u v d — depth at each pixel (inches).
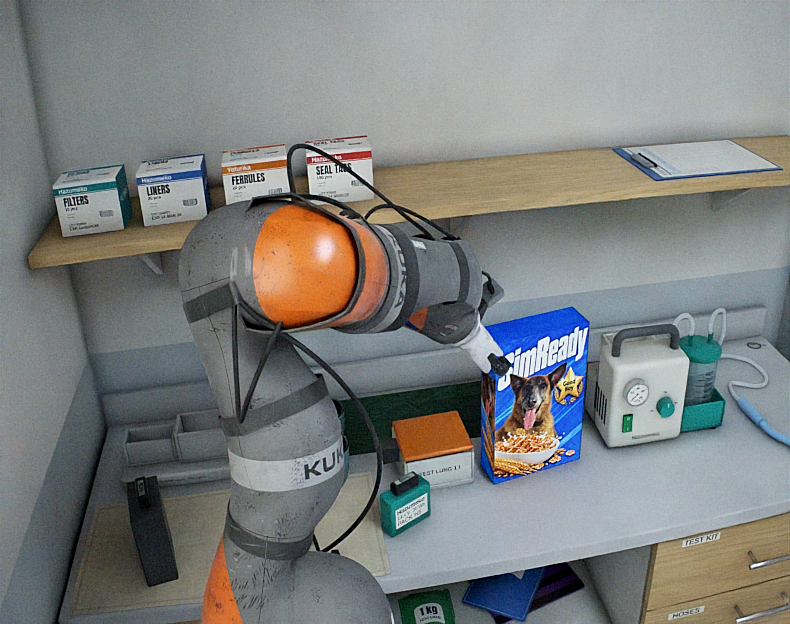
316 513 33.80
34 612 49.41
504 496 62.32
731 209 75.26
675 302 78.70
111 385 72.61
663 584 61.60
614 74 67.76
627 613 66.54
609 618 71.04
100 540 59.72
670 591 62.13
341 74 64.23
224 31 61.27
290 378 33.61
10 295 52.27
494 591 73.47
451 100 66.59
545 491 62.50
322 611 34.44
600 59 67.00
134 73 61.42
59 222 61.36
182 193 58.42
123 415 73.24
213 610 34.83
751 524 60.53
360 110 65.74
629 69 67.76
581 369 61.90
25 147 57.72
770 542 61.92
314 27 62.29
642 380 63.16
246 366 32.94
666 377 63.67
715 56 68.39
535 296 75.79
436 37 64.15
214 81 62.79
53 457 57.74
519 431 62.28
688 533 58.46
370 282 32.53
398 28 63.37
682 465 63.96
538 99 67.70
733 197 70.51
